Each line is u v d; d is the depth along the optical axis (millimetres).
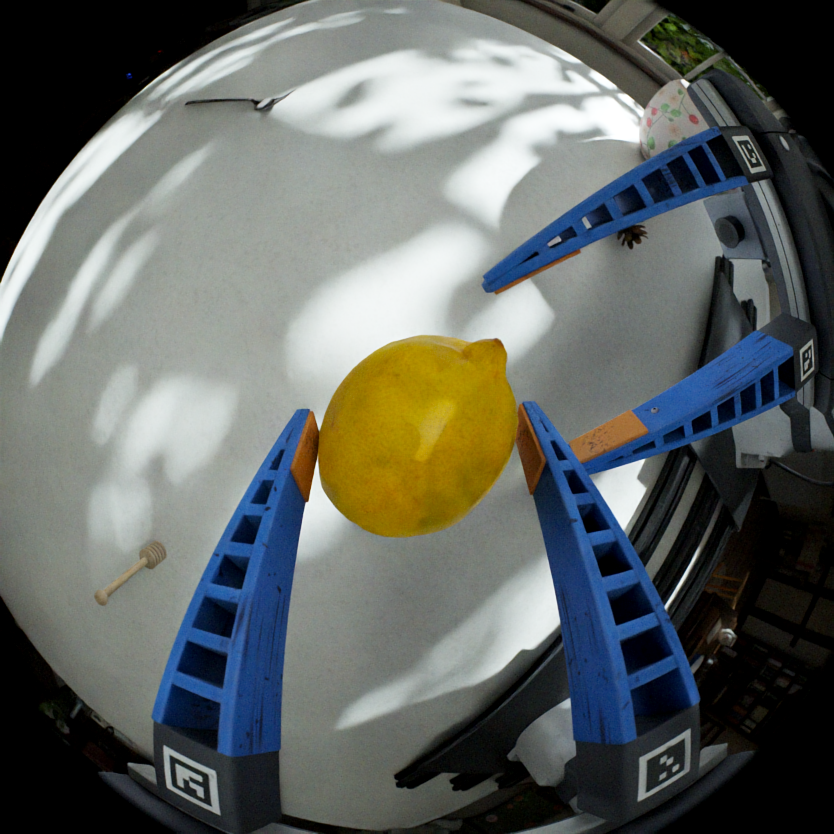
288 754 249
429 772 251
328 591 258
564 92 293
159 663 222
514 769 269
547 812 529
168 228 221
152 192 211
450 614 277
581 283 291
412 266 263
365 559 262
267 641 51
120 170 194
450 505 81
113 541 218
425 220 263
